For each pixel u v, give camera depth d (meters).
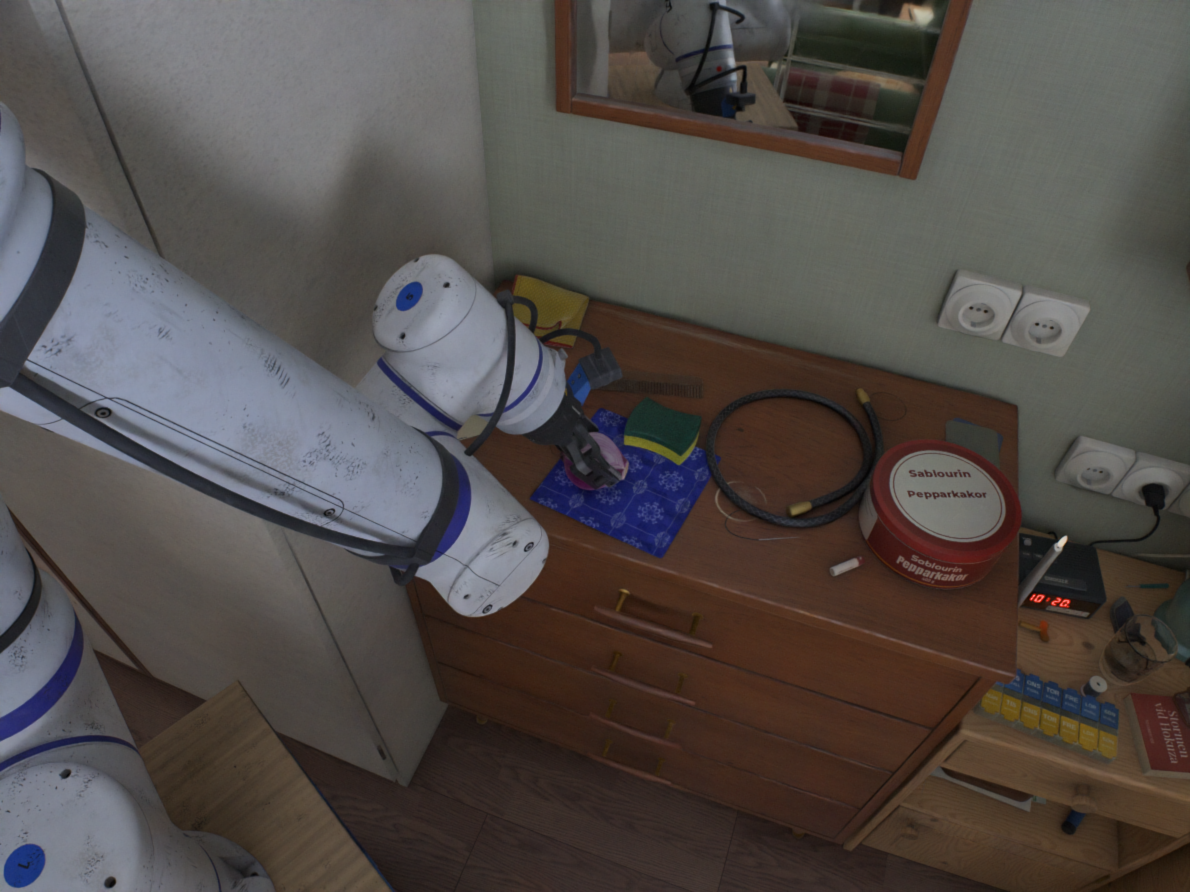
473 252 1.195
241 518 0.879
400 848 1.497
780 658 0.981
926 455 0.933
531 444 1.038
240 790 0.819
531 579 0.681
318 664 1.147
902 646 0.853
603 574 0.987
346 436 0.463
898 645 0.855
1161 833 1.103
